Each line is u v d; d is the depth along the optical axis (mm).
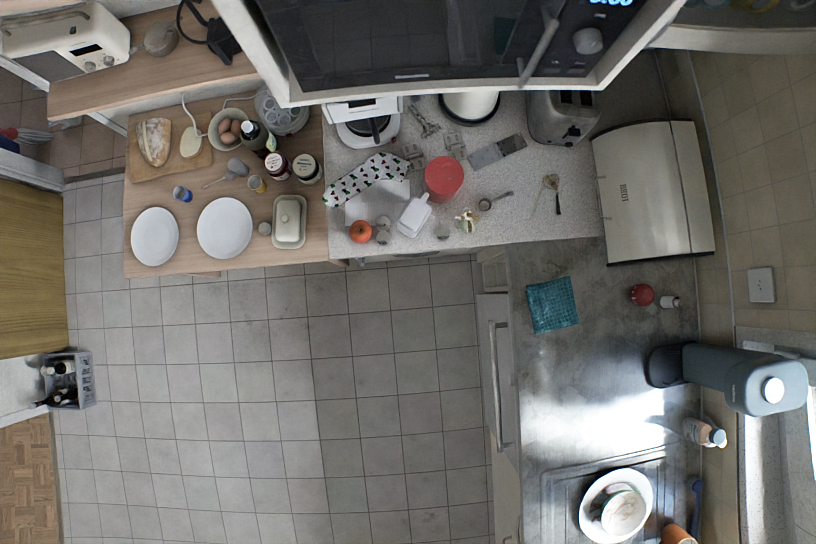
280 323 2083
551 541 1137
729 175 998
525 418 1168
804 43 656
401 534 2008
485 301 1763
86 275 2090
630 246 1102
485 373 1879
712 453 1103
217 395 2053
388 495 2024
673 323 1190
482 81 711
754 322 941
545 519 1142
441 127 1226
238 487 2018
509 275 1201
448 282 2104
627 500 1131
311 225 1374
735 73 912
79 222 2113
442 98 1218
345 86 685
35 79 1051
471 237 1203
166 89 871
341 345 2078
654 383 1154
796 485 901
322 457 2038
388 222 1193
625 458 1155
